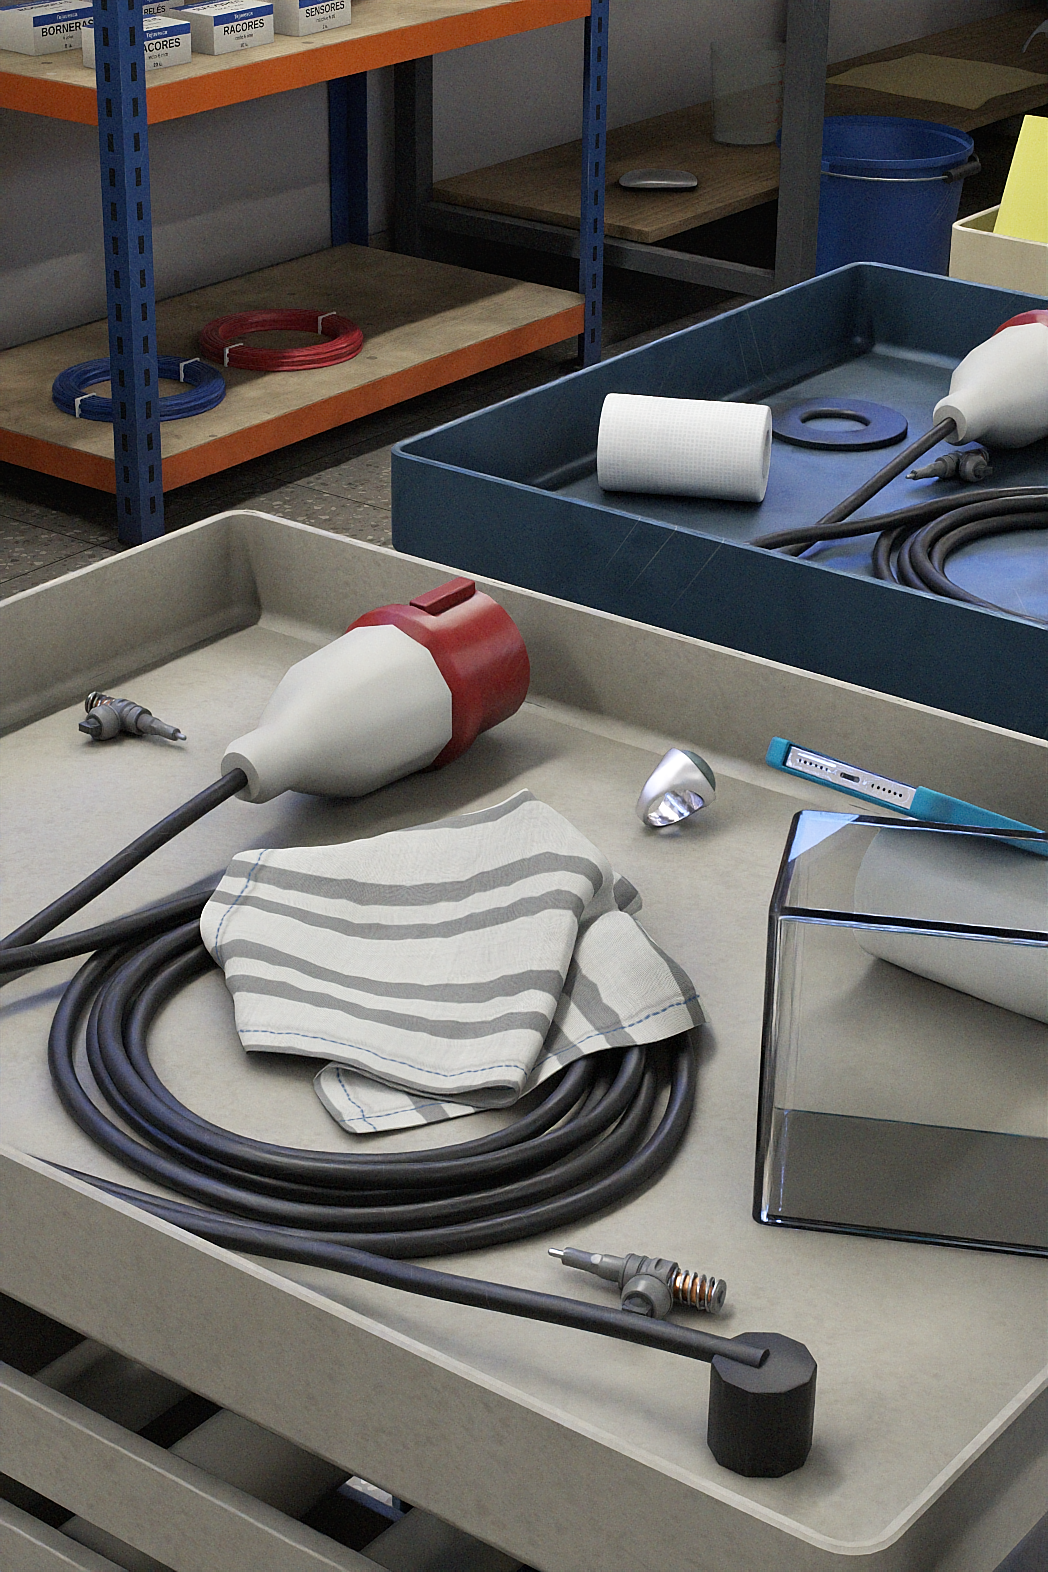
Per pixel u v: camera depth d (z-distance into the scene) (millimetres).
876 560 1255
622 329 4156
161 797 1050
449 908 933
